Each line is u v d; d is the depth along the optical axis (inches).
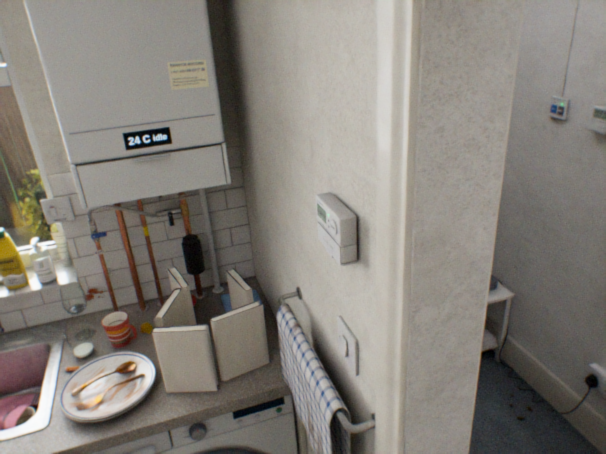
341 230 30.30
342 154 31.18
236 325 54.05
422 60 20.48
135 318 68.36
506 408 94.74
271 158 50.48
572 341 87.18
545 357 94.72
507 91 22.45
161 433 55.32
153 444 55.59
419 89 21.07
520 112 88.51
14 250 64.24
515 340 102.50
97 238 63.70
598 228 77.25
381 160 24.44
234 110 65.28
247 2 47.40
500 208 98.93
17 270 65.05
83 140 50.17
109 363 58.89
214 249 72.44
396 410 29.71
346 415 36.97
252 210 67.70
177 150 54.70
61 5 44.97
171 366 53.34
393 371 28.87
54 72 46.93
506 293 98.89
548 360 94.08
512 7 20.82
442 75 21.05
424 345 27.45
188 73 50.81
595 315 81.15
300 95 37.13
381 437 32.51
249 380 56.04
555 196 84.45
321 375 38.36
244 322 54.44
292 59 37.30
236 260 74.29
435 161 22.72
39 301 67.02
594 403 85.07
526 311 97.42
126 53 48.25
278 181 49.48
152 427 51.30
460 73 21.29
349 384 39.49
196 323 66.43
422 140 22.04
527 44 83.86
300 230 44.89
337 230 30.70
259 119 52.34
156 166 53.53
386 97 22.66
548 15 78.52
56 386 57.13
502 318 101.50
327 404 36.25
